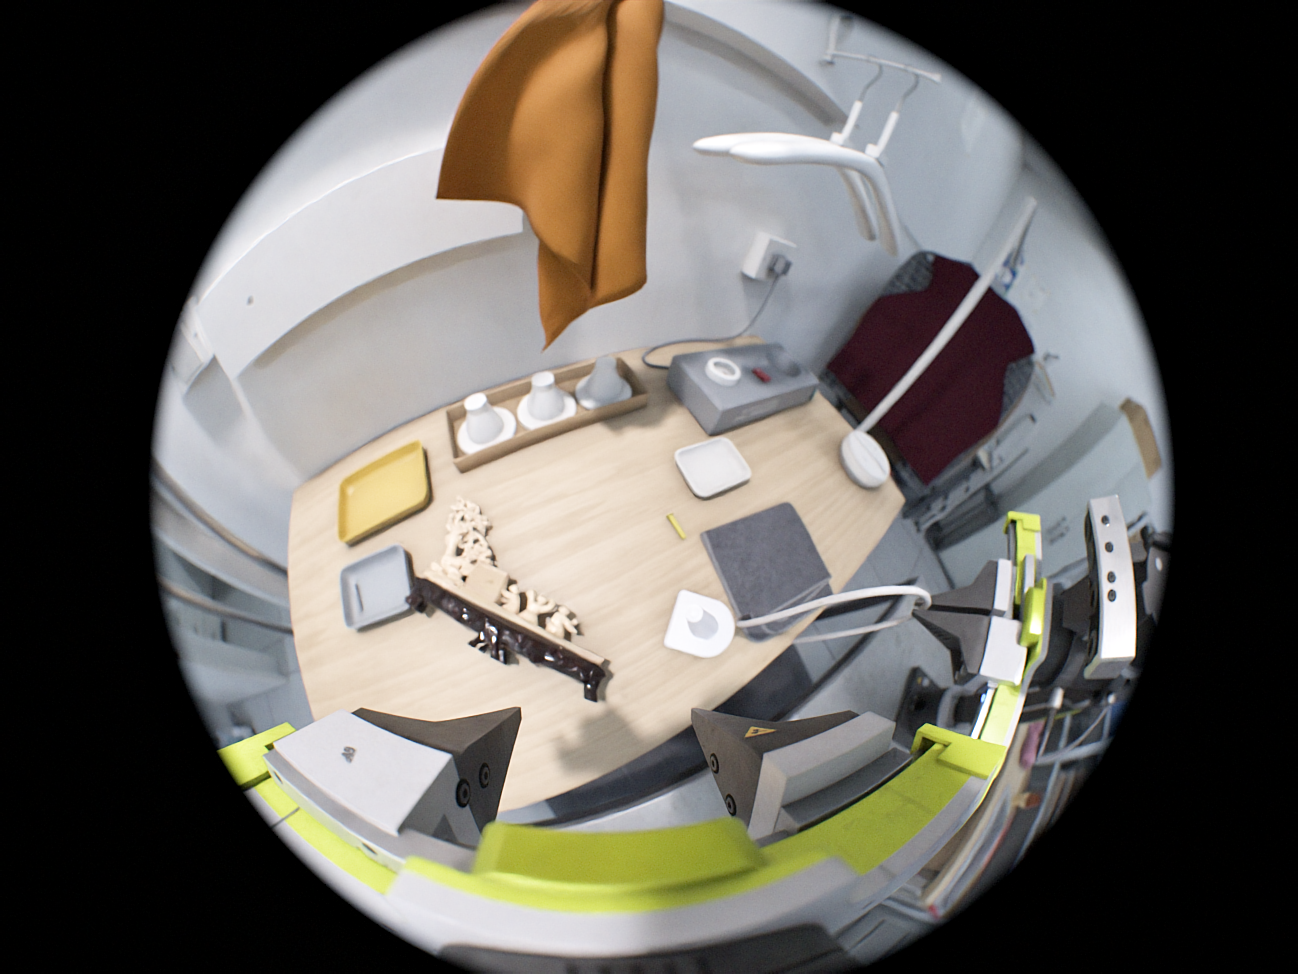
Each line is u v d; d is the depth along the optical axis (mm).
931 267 389
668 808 206
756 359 436
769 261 385
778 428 446
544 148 87
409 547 241
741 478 368
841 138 113
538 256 187
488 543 269
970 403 448
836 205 324
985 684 70
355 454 268
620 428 377
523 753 176
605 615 262
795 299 556
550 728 196
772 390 399
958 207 316
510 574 260
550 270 197
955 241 514
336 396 200
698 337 532
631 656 248
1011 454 844
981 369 384
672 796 216
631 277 188
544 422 347
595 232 157
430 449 303
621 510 320
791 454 423
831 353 912
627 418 388
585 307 247
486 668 210
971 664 81
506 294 273
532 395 325
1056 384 528
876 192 156
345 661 153
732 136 117
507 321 305
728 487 354
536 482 315
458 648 211
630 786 506
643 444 372
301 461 199
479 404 280
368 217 77
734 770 57
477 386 357
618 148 102
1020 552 94
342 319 146
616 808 208
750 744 55
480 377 348
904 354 571
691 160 207
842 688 311
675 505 337
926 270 407
